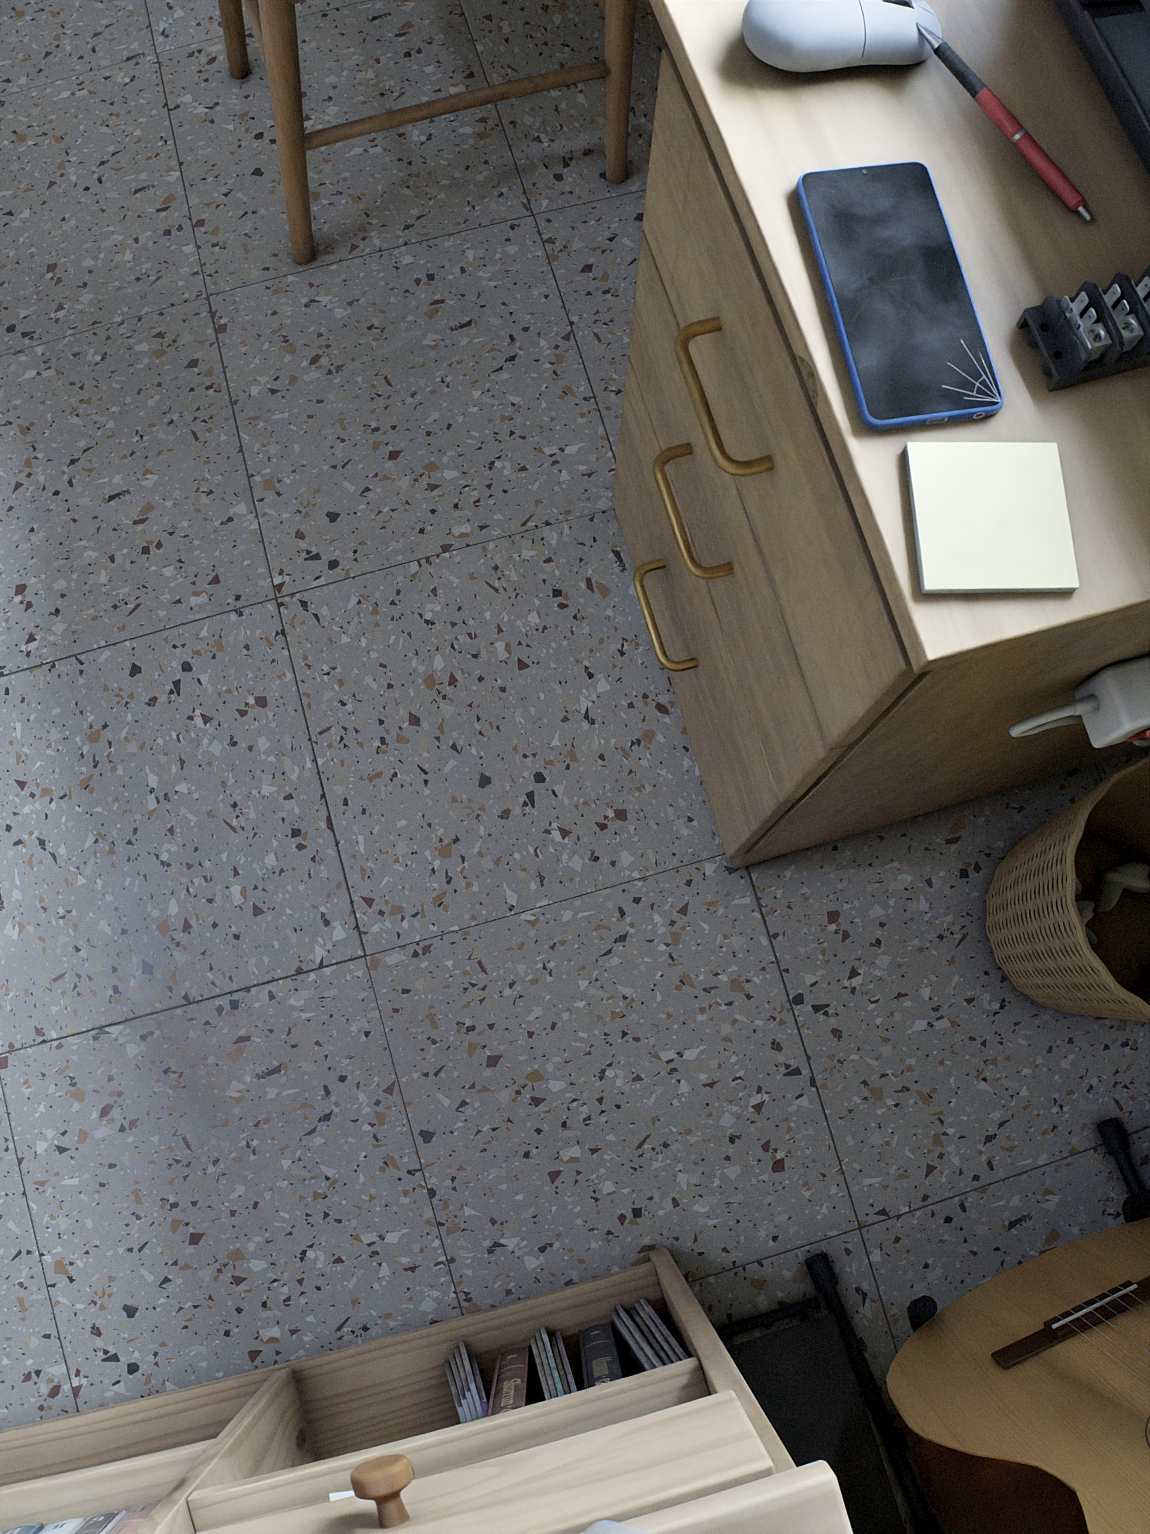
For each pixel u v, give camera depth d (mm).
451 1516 564
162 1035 1259
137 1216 1218
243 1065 1254
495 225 1475
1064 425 611
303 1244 1215
